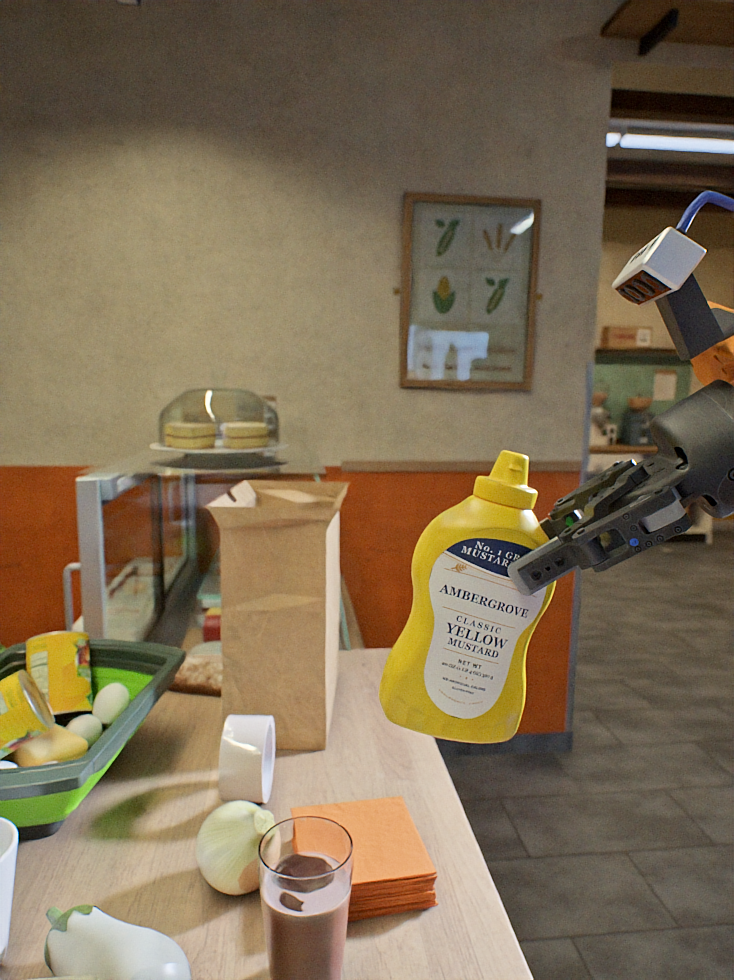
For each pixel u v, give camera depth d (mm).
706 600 4618
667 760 2606
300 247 2282
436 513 2472
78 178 2174
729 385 402
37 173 2158
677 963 1681
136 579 2014
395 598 2502
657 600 4603
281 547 879
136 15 2124
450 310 2360
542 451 2483
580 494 461
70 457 2298
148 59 2146
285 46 2186
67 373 2257
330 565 922
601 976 1641
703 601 4595
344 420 2384
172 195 2213
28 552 2328
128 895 639
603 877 1975
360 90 2231
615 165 4972
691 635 3949
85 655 892
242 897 638
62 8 2098
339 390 2367
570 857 2057
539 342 2422
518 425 2458
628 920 1815
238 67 2179
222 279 2269
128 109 2161
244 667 885
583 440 2493
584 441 2494
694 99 3781
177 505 2124
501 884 1941
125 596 1930
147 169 2193
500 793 2378
